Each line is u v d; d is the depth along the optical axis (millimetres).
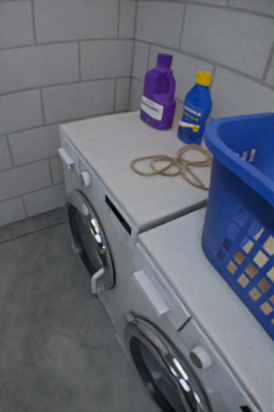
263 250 337
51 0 875
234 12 629
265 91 672
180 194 664
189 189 680
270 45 580
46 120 1306
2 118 1180
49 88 1186
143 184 689
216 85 848
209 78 689
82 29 1034
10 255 1509
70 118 1366
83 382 1011
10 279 1388
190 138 835
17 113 1200
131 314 770
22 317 1229
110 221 762
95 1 952
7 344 1119
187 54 911
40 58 1055
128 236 659
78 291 1355
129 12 1053
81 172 864
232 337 390
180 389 488
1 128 1214
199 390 475
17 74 1060
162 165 760
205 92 716
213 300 445
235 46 695
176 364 516
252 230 570
